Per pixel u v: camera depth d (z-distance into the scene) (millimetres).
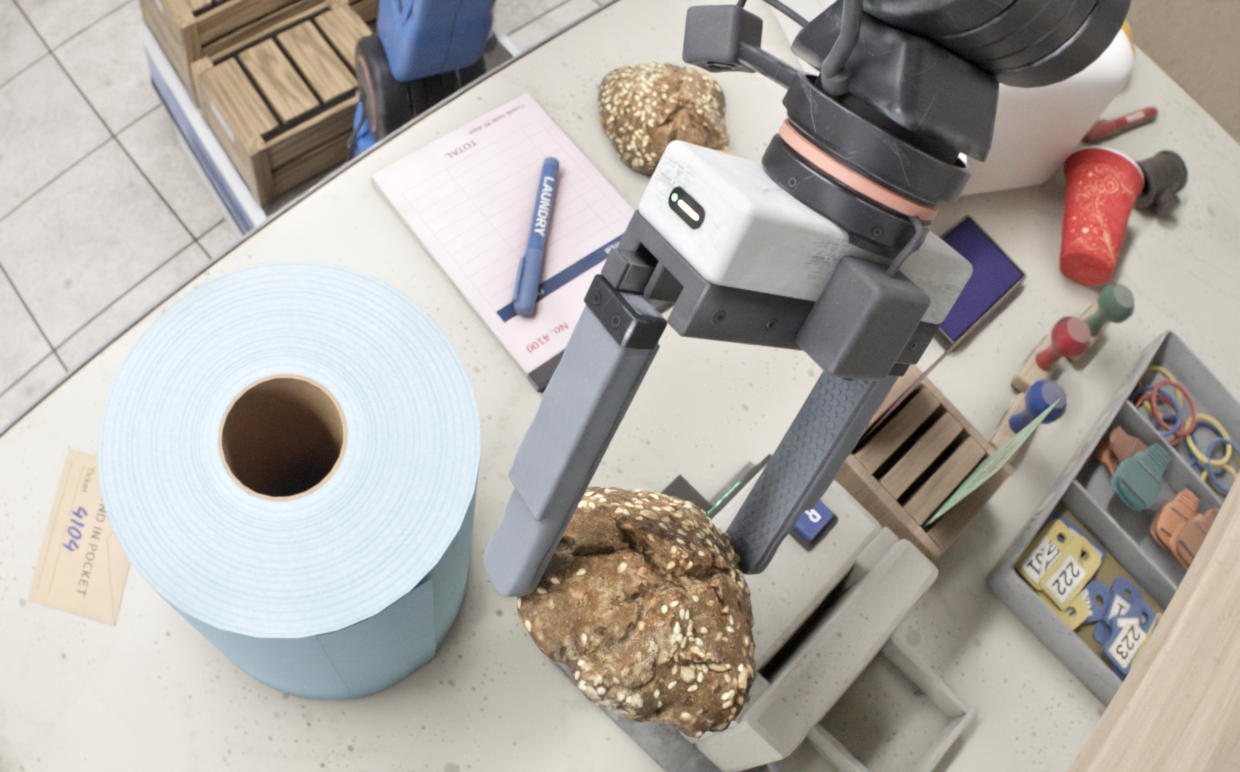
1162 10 2132
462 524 463
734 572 433
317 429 522
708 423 727
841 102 320
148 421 443
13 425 621
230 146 1405
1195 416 796
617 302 324
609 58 852
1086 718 689
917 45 300
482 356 713
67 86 1762
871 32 309
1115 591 716
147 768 550
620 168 804
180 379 455
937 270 368
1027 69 317
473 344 716
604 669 380
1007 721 677
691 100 796
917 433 749
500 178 768
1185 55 2163
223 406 455
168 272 1648
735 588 430
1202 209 945
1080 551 721
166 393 451
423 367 484
